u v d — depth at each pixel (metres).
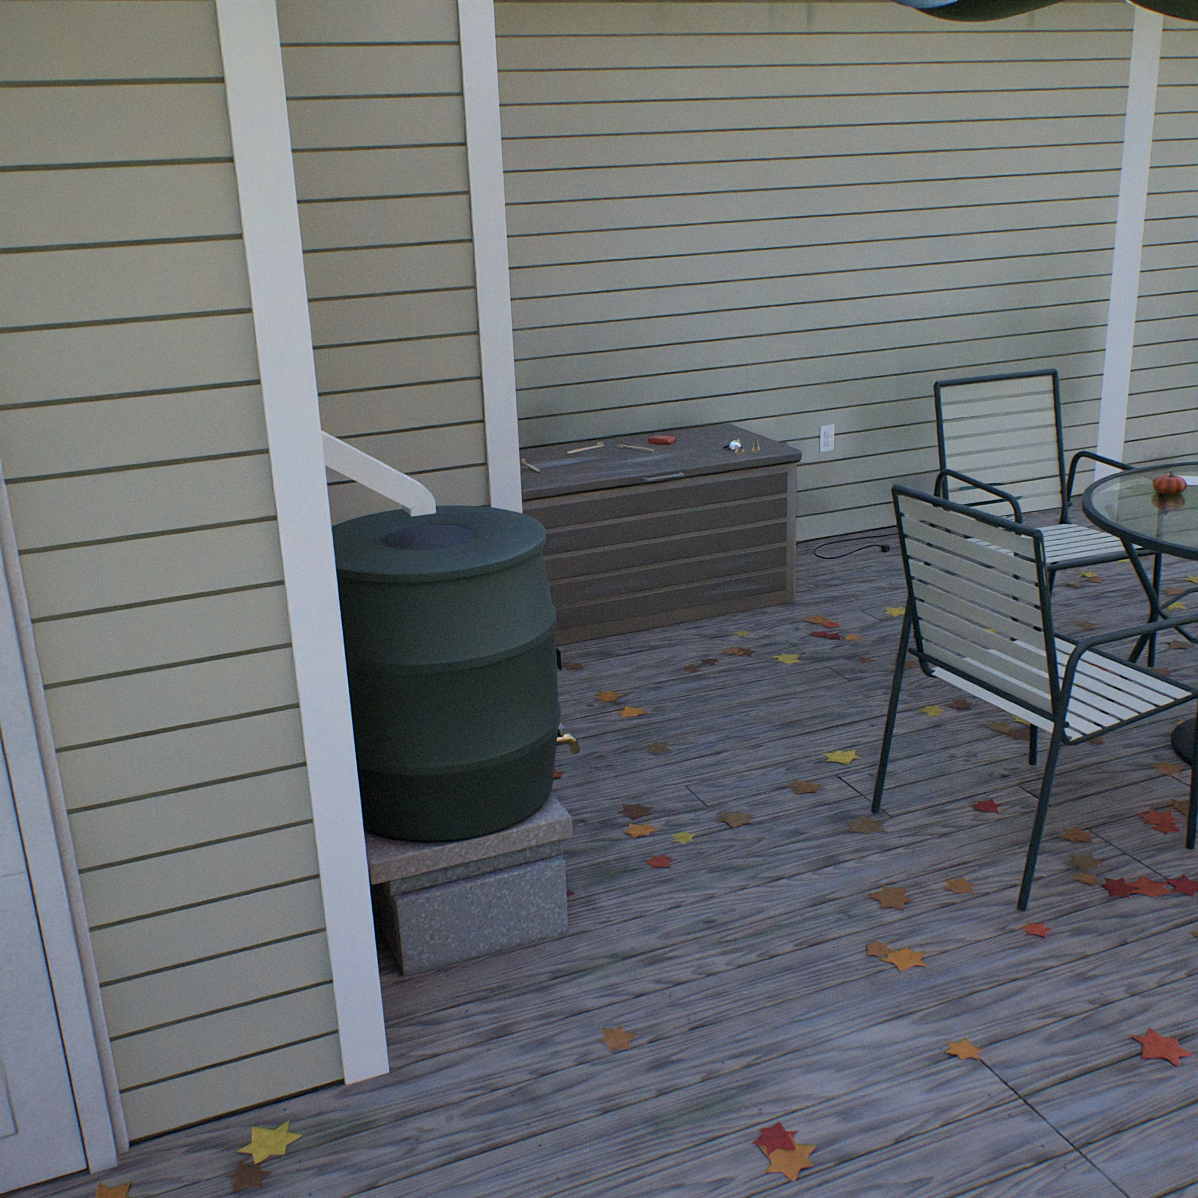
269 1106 2.575
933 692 4.313
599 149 5.019
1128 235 6.108
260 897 2.447
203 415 2.160
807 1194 2.317
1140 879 3.217
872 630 4.853
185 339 2.116
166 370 2.118
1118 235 6.086
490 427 3.512
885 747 3.503
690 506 4.852
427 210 3.297
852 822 3.524
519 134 4.885
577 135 4.970
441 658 2.731
